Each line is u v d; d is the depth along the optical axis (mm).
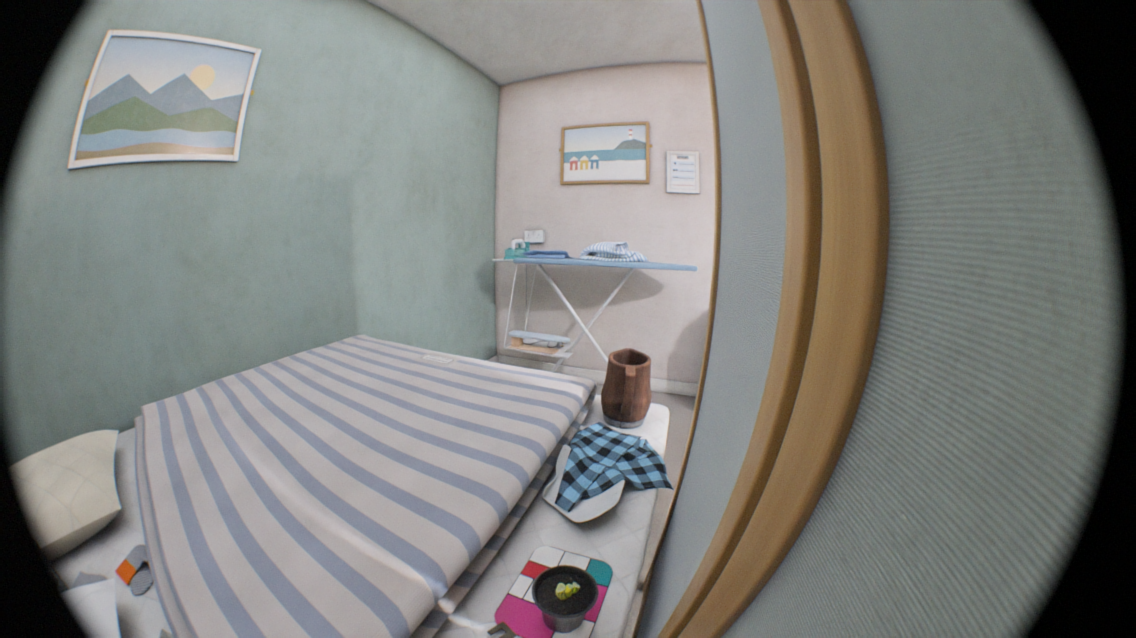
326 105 947
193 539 160
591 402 835
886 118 57
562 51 1629
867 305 77
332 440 480
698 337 1974
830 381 95
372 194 1313
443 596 272
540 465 508
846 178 81
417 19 1148
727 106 344
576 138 2000
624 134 1876
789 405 134
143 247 391
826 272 101
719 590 142
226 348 735
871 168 67
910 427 55
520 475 463
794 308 131
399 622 195
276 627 127
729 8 209
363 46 992
